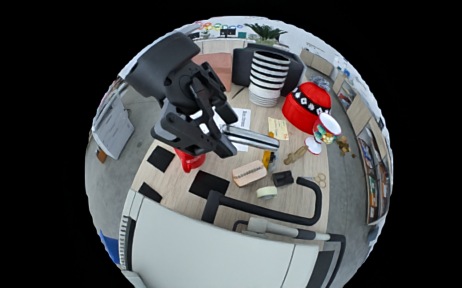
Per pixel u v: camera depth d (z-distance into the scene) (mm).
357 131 1799
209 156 408
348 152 1741
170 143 99
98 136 760
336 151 1704
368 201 1243
